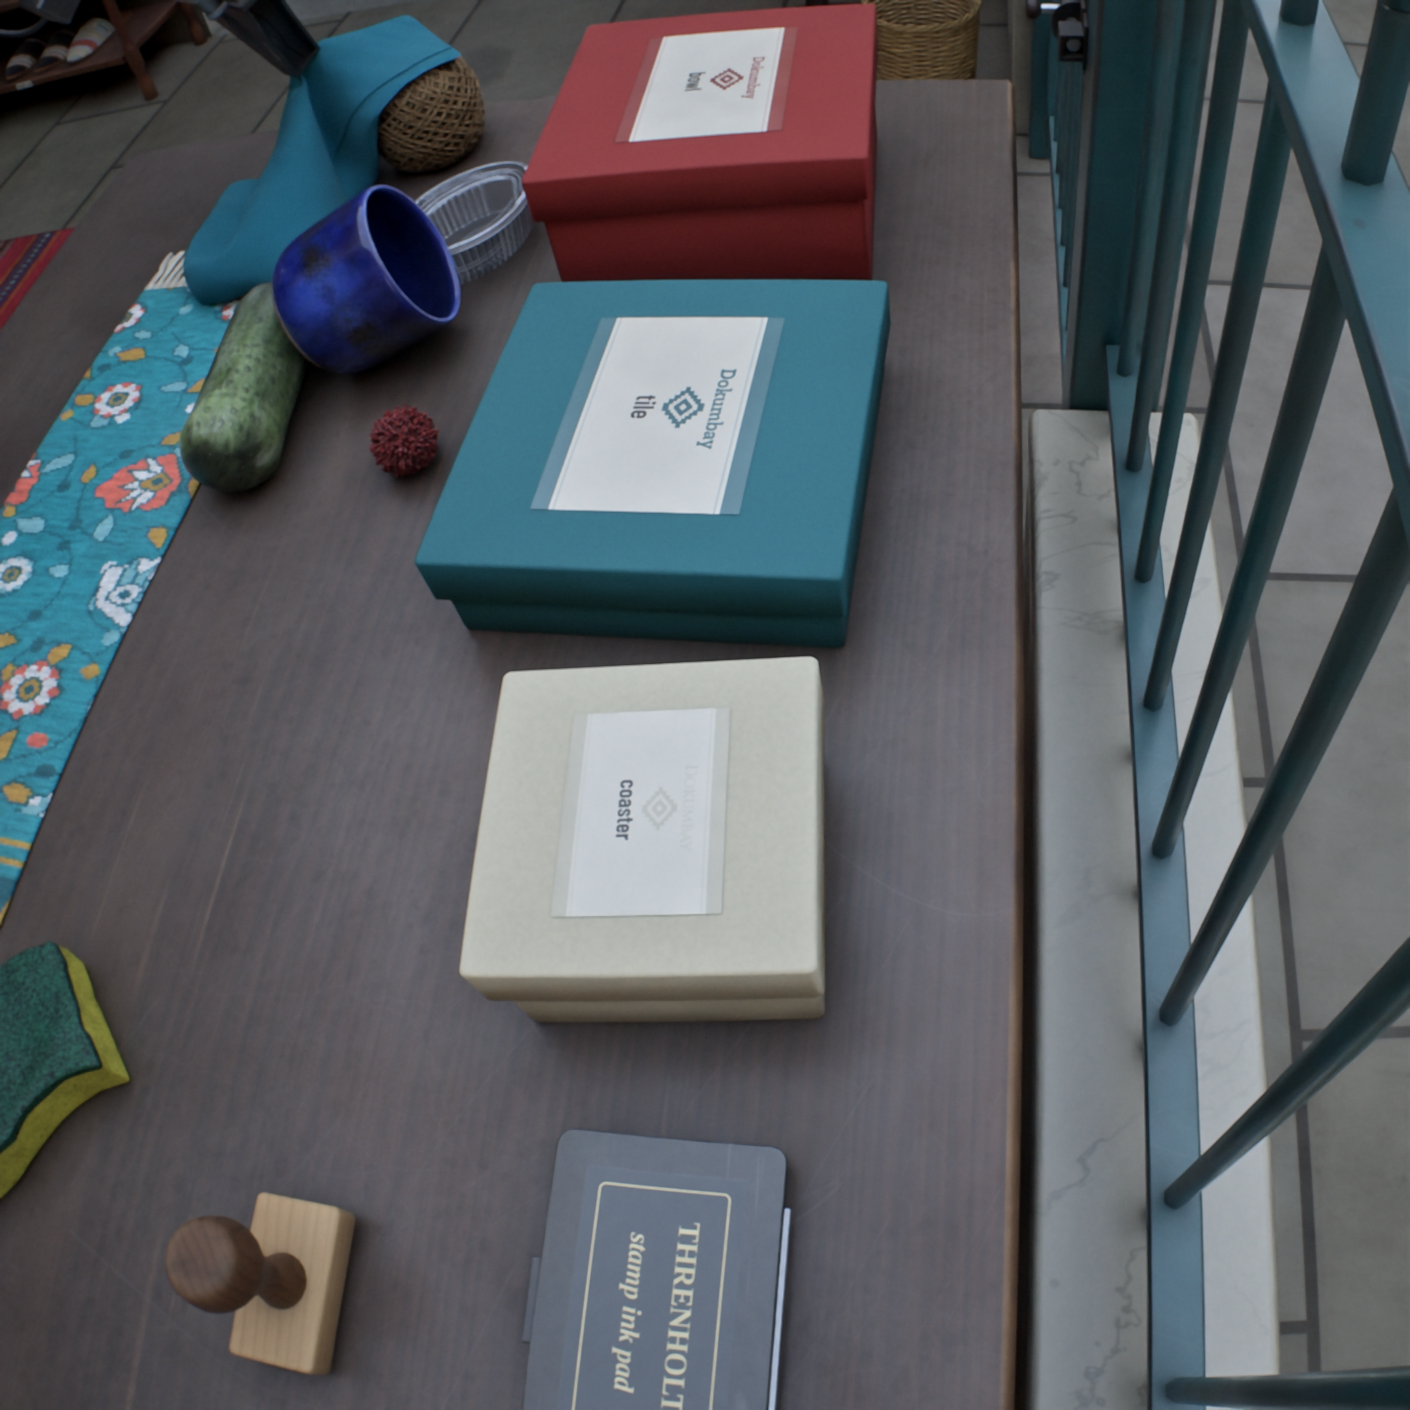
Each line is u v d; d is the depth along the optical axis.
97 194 2.252
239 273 0.644
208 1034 0.410
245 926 0.437
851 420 0.507
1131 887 0.777
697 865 0.381
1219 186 0.562
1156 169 0.787
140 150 2.347
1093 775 0.826
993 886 0.442
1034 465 0.999
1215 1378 0.451
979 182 0.698
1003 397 0.589
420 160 0.718
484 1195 0.378
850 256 0.612
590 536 0.476
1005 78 2.236
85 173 2.320
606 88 0.612
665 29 0.650
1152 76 0.726
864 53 0.619
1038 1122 0.694
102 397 0.626
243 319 0.581
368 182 0.723
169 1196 0.372
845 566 0.465
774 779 0.399
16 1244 0.355
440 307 0.621
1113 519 0.957
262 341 0.574
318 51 0.668
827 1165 0.384
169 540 0.557
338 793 0.472
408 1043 0.410
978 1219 0.372
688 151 0.567
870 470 0.563
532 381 0.531
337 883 0.448
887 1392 0.340
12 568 0.551
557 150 0.576
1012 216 0.679
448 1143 0.388
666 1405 0.324
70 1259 0.354
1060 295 1.637
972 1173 0.381
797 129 0.574
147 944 0.431
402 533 0.553
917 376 0.599
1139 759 0.751
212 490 0.578
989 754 0.474
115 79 2.616
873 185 0.673
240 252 0.641
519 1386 0.340
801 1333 0.352
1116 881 0.780
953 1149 0.387
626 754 0.405
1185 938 0.681
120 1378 0.330
